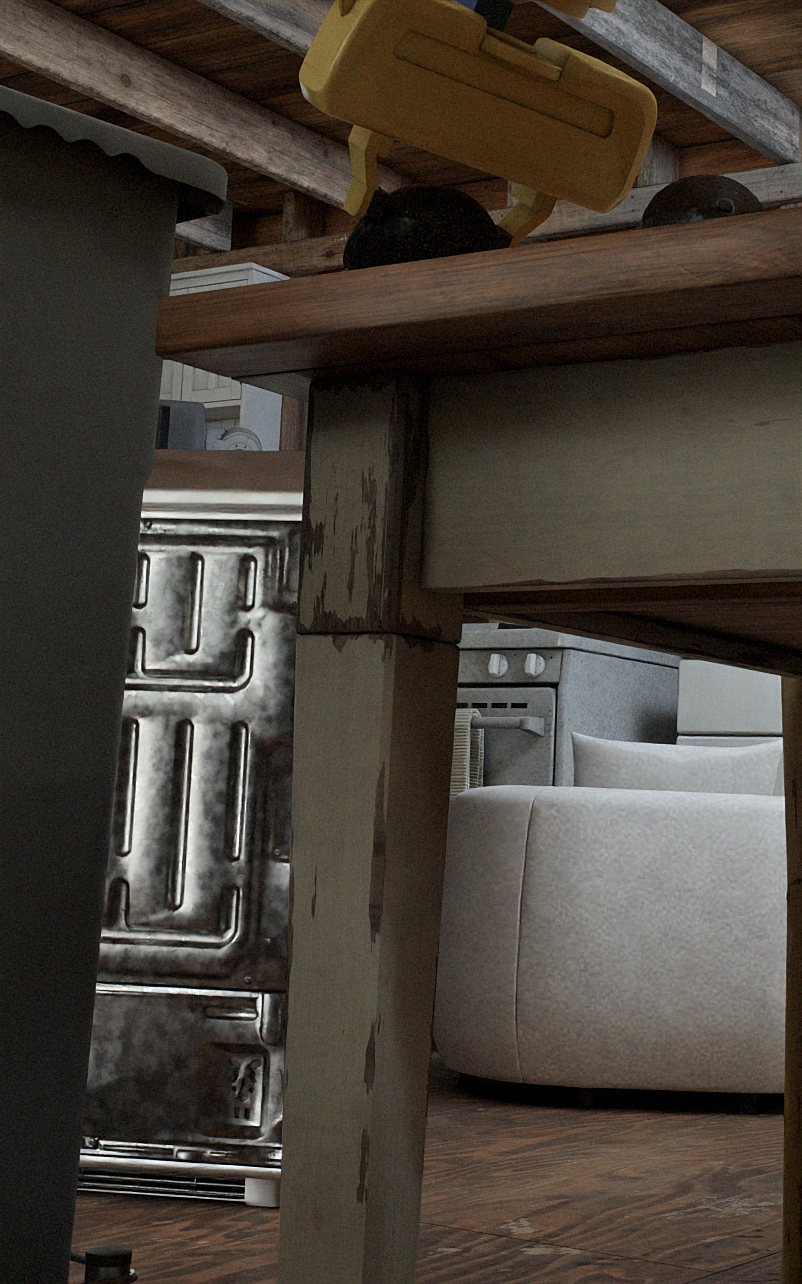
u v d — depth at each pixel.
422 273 1.001
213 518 2.706
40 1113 1.172
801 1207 1.755
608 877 3.641
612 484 1.046
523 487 1.075
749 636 1.467
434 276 0.997
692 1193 2.823
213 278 5.859
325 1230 1.062
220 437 4.619
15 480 1.168
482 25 1.054
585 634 1.314
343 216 6.032
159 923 2.649
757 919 3.647
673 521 1.023
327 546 1.115
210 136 5.061
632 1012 3.604
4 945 1.154
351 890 1.078
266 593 2.689
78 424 1.203
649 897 3.639
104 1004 2.651
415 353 1.063
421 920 1.100
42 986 1.175
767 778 3.854
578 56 1.089
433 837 1.111
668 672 4.808
